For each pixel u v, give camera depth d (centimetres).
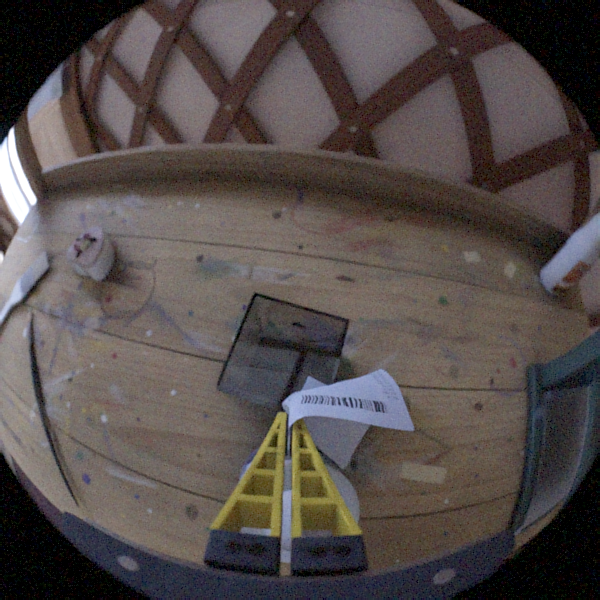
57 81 32.7
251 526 7.3
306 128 61.0
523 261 36.3
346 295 31.7
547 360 28.5
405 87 40.0
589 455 10.9
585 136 19.2
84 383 25.0
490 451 23.5
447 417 25.6
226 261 33.1
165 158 36.2
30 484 63.3
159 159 36.3
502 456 23.0
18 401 21.6
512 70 24.8
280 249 34.2
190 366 27.2
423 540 19.1
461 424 25.2
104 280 31.2
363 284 32.5
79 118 57.0
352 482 22.7
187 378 26.6
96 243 29.3
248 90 52.0
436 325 30.5
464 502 20.9
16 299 27.5
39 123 83.9
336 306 31.1
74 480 19.1
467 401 26.4
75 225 35.7
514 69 24.1
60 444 20.9
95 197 38.7
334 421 19.1
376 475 23.0
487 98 34.9
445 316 31.1
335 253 34.3
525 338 30.0
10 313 27.6
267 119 61.8
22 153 26.3
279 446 10.3
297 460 9.4
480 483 21.8
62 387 24.3
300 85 50.9
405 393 26.9
